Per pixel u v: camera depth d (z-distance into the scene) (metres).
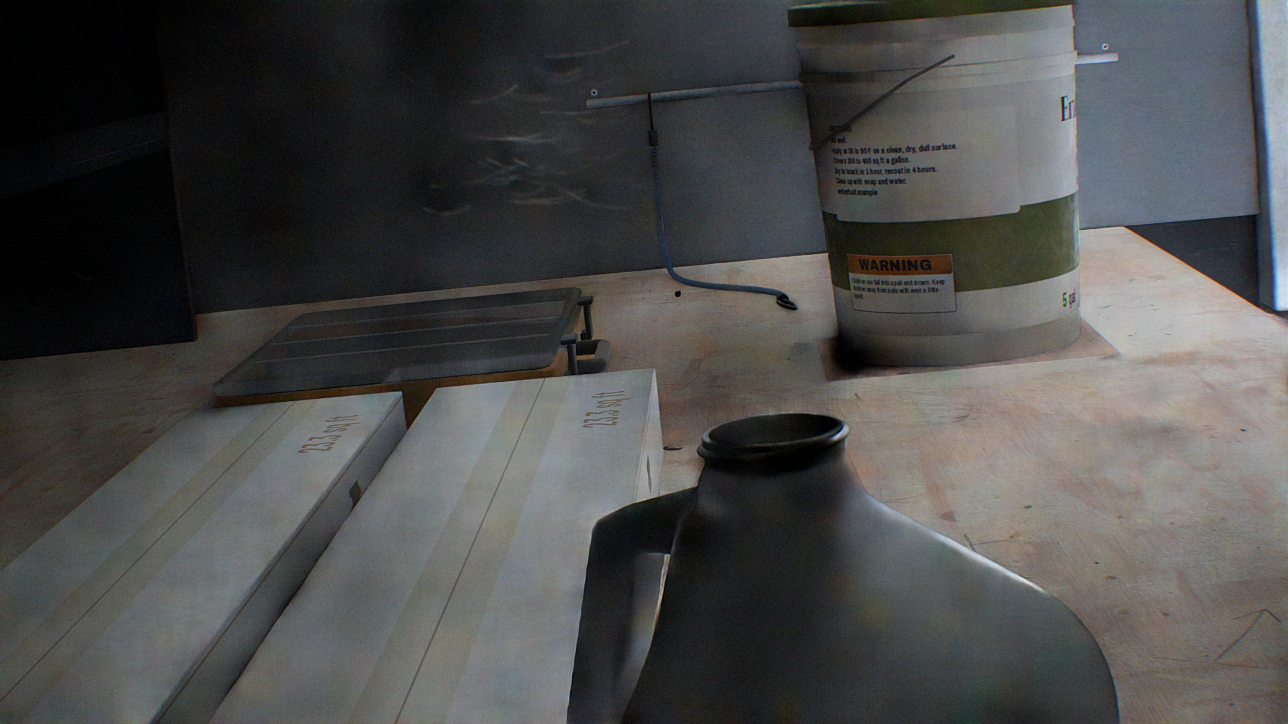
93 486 1.779
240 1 2.769
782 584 0.443
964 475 1.509
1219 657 1.056
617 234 2.812
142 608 1.099
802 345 2.115
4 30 2.519
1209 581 1.188
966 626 0.451
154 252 2.568
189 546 1.227
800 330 2.206
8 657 1.026
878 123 1.888
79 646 1.036
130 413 2.123
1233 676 1.025
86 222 2.564
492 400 1.596
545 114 2.783
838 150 1.935
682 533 0.469
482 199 2.810
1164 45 2.728
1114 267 2.422
